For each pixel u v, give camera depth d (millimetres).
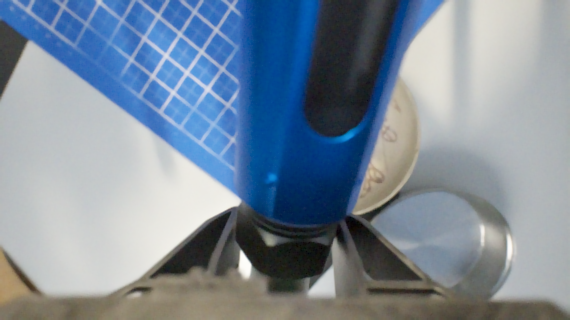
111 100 300
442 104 289
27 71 299
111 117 307
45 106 307
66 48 288
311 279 346
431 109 290
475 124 292
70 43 287
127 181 325
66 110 307
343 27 54
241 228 102
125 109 301
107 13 278
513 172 303
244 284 59
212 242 115
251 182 81
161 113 301
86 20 281
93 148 317
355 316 51
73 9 279
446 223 308
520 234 320
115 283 361
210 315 51
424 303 53
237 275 61
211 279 60
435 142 298
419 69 281
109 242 346
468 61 277
